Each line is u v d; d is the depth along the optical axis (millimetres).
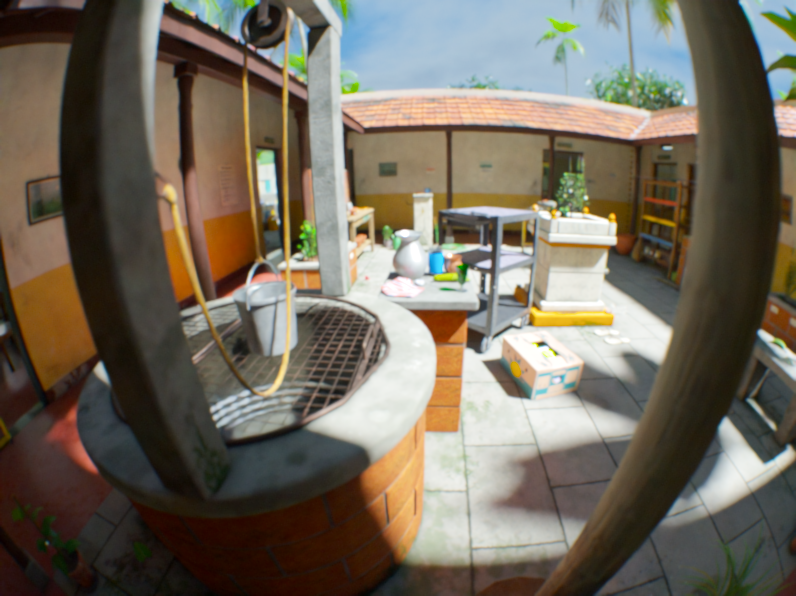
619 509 380
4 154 993
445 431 1725
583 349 2483
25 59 748
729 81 168
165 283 417
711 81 192
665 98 14720
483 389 2090
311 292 1565
